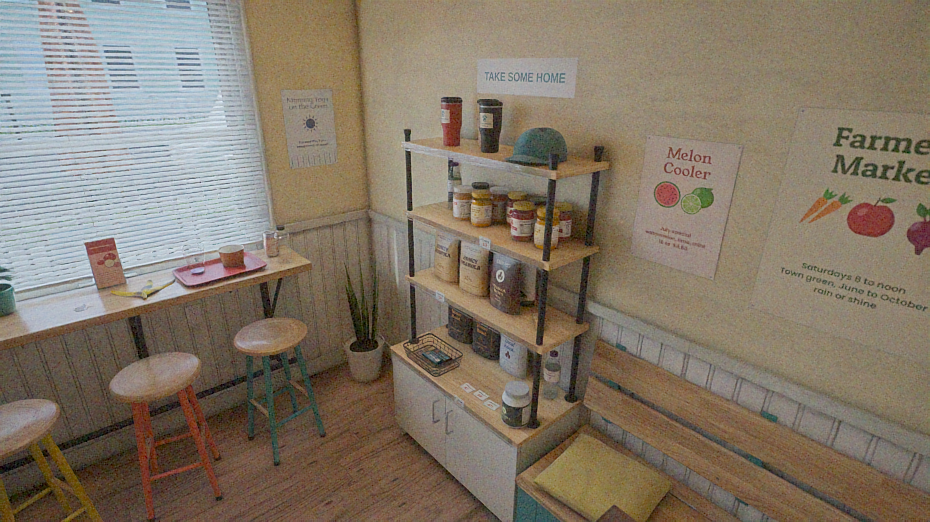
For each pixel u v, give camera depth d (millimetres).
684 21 1336
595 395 1852
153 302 1932
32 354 2060
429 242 2503
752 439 1442
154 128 2069
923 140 1029
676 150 1434
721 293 1435
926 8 981
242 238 2441
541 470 1742
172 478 2255
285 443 2472
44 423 1688
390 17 2340
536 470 1742
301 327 2330
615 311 1716
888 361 1167
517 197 1848
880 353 1175
